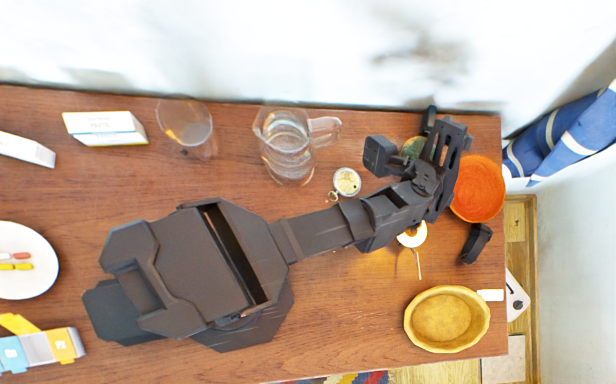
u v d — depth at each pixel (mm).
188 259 379
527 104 877
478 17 586
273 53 638
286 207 802
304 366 850
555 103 884
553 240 1701
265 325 812
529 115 935
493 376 1880
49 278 713
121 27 572
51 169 708
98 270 741
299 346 842
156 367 783
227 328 728
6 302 717
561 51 689
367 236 522
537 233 1807
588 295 1531
